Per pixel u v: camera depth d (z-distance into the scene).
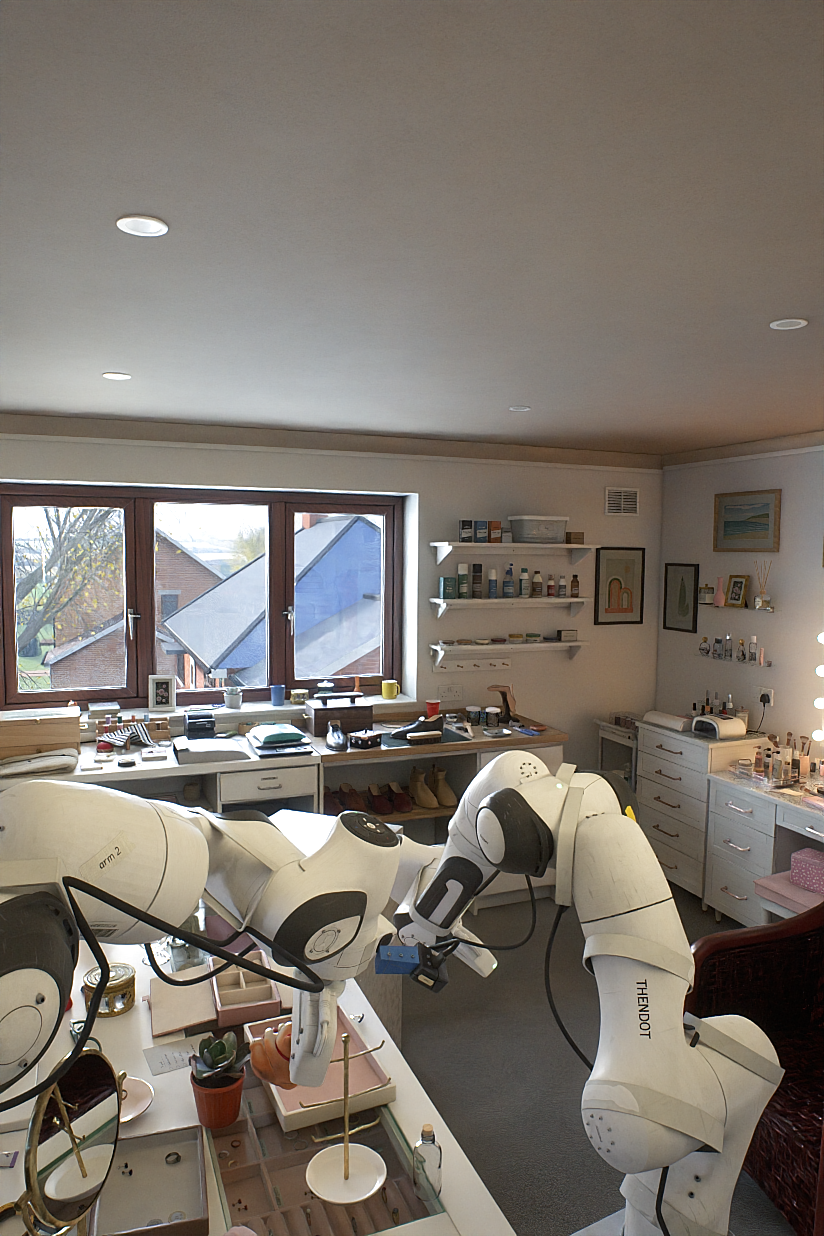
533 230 1.478
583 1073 2.822
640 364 2.526
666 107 1.051
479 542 4.347
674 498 4.861
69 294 1.868
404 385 2.902
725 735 4.031
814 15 0.853
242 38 0.915
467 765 4.122
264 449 4.041
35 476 3.677
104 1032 1.490
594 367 2.579
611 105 1.050
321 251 1.596
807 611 3.964
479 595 4.423
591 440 4.264
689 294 1.829
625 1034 0.847
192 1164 1.158
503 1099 2.683
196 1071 1.231
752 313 1.962
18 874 0.497
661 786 4.329
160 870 0.593
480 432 4.032
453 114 1.080
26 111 1.068
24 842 0.523
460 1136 2.505
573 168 1.231
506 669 4.658
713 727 4.239
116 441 3.782
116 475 3.806
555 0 0.844
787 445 4.034
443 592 4.339
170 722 3.988
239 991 1.592
